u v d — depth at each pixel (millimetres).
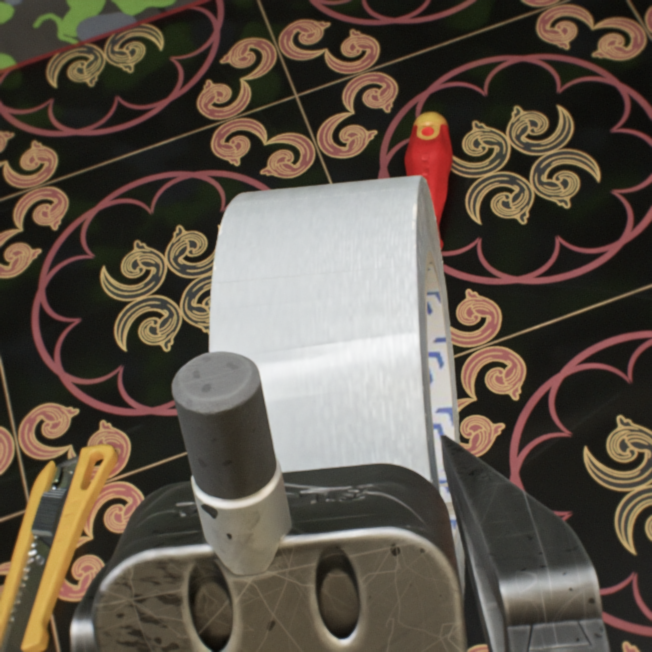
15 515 811
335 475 189
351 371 319
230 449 157
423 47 953
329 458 319
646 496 756
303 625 172
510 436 788
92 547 793
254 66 968
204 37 990
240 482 161
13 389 858
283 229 342
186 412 155
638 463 767
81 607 280
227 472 160
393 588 171
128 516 799
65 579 785
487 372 812
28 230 923
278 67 964
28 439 837
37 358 867
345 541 169
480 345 822
